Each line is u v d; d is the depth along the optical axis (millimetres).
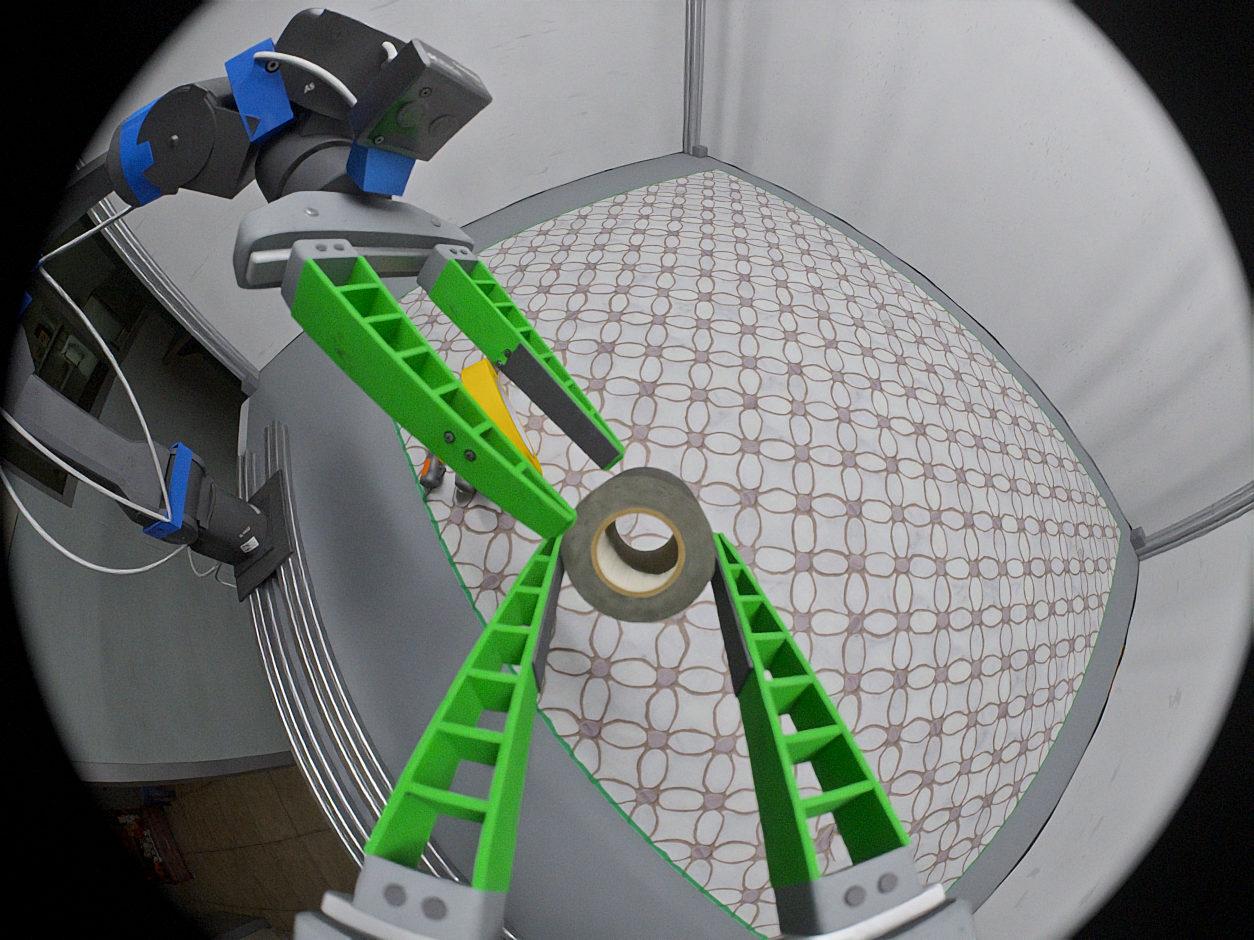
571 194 612
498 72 367
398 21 195
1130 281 152
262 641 249
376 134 77
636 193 597
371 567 315
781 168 586
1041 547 282
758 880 180
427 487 331
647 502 116
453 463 99
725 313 436
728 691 263
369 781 197
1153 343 151
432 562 317
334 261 82
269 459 345
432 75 66
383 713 252
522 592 102
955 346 417
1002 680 228
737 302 445
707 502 333
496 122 452
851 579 295
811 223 548
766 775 62
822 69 345
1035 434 349
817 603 289
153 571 392
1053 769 156
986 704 221
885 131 360
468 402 101
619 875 191
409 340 97
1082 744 154
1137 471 235
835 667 264
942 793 189
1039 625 244
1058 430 351
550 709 261
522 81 403
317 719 240
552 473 351
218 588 628
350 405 407
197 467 204
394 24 196
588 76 452
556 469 353
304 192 78
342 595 301
